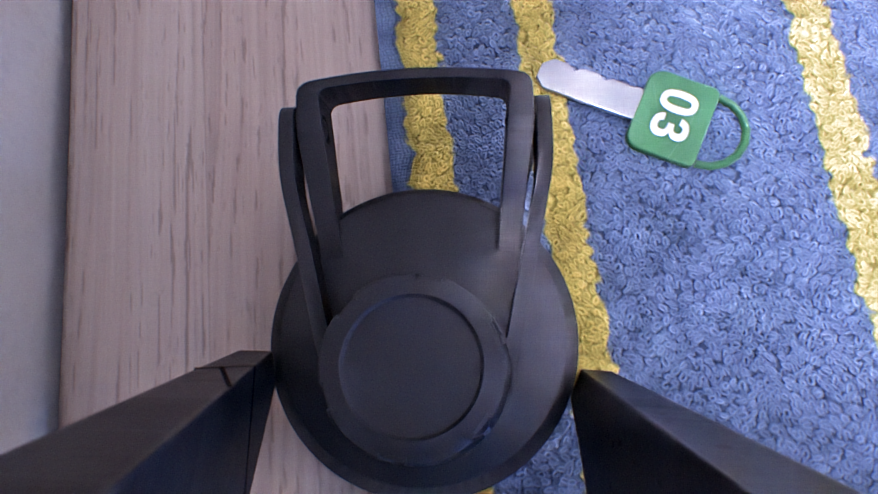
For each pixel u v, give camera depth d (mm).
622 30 166
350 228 134
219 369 108
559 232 154
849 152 155
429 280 107
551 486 140
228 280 161
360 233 134
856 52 161
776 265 149
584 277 151
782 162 155
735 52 163
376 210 135
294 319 130
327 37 175
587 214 155
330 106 141
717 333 146
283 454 150
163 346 157
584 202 156
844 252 149
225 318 158
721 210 153
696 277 150
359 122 169
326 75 173
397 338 106
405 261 132
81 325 160
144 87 175
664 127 156
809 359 144
